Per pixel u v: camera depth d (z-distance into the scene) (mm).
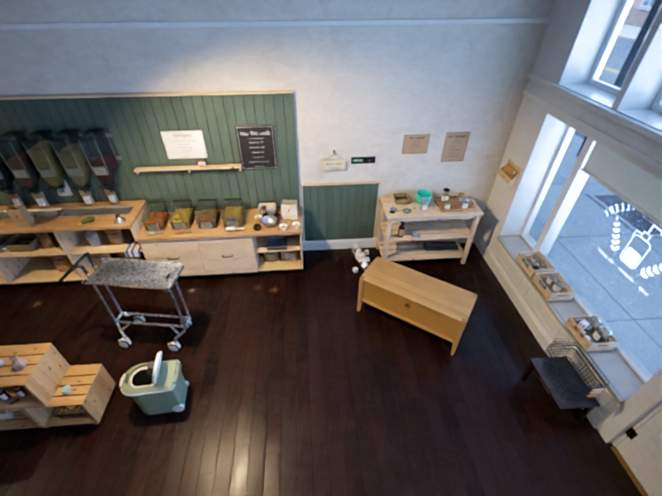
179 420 3012
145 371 3030
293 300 4086
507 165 4012
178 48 3196
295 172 4027
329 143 3875
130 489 2617
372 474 2691
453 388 3236
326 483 2645
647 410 2517
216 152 3806
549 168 3745
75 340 3655
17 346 2779
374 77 3478
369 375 3339
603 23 2907
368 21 3155
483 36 3320
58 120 3477
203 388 3239
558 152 3602
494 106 3752
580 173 3325
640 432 2610
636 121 2456
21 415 2981
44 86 3310
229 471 2709
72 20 3006
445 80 3546
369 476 2681
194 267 4188
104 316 3904
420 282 3579
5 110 3383
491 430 2944
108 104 3418
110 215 3862
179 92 3431
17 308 3996
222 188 4087
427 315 3407
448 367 3404
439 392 3206
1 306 4020
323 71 3408
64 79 3285
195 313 3935
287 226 4004
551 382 2955
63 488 2622
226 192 4124
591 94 2938
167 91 3417
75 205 4023
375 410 3077
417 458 2778
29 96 3318
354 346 3593
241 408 3093
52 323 3828
